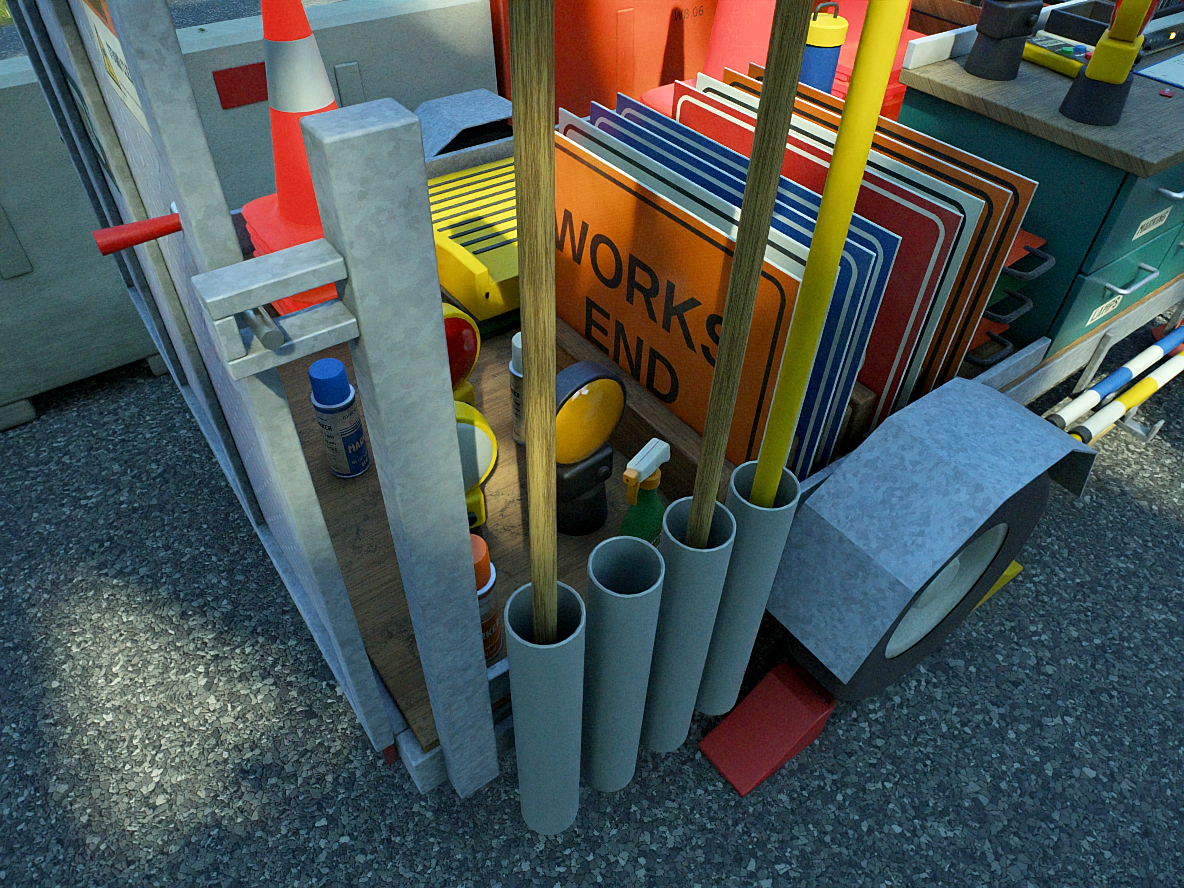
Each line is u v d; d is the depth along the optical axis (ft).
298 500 2.185
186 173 1.527
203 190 1.565
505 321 5.201
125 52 1.424
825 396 3.782
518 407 4.310
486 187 6.194
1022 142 4.729
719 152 3.996
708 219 3.659
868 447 3.986
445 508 2.218
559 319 4.720
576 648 2.722
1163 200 4.780
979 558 4.830
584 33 8.132
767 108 1.920
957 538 3.634
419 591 2.370
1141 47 4.576
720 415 2.599
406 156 1.533
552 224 1.695
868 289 3.575
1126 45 4.196
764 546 3.239
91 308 6.592
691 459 3.900
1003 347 5.292
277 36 4.194
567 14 7.909
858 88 2.084
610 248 4.046
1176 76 5.112
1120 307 5.551
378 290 1.673
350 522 4.064
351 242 1.570
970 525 3.634
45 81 4.456
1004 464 3.787
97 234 1.785
